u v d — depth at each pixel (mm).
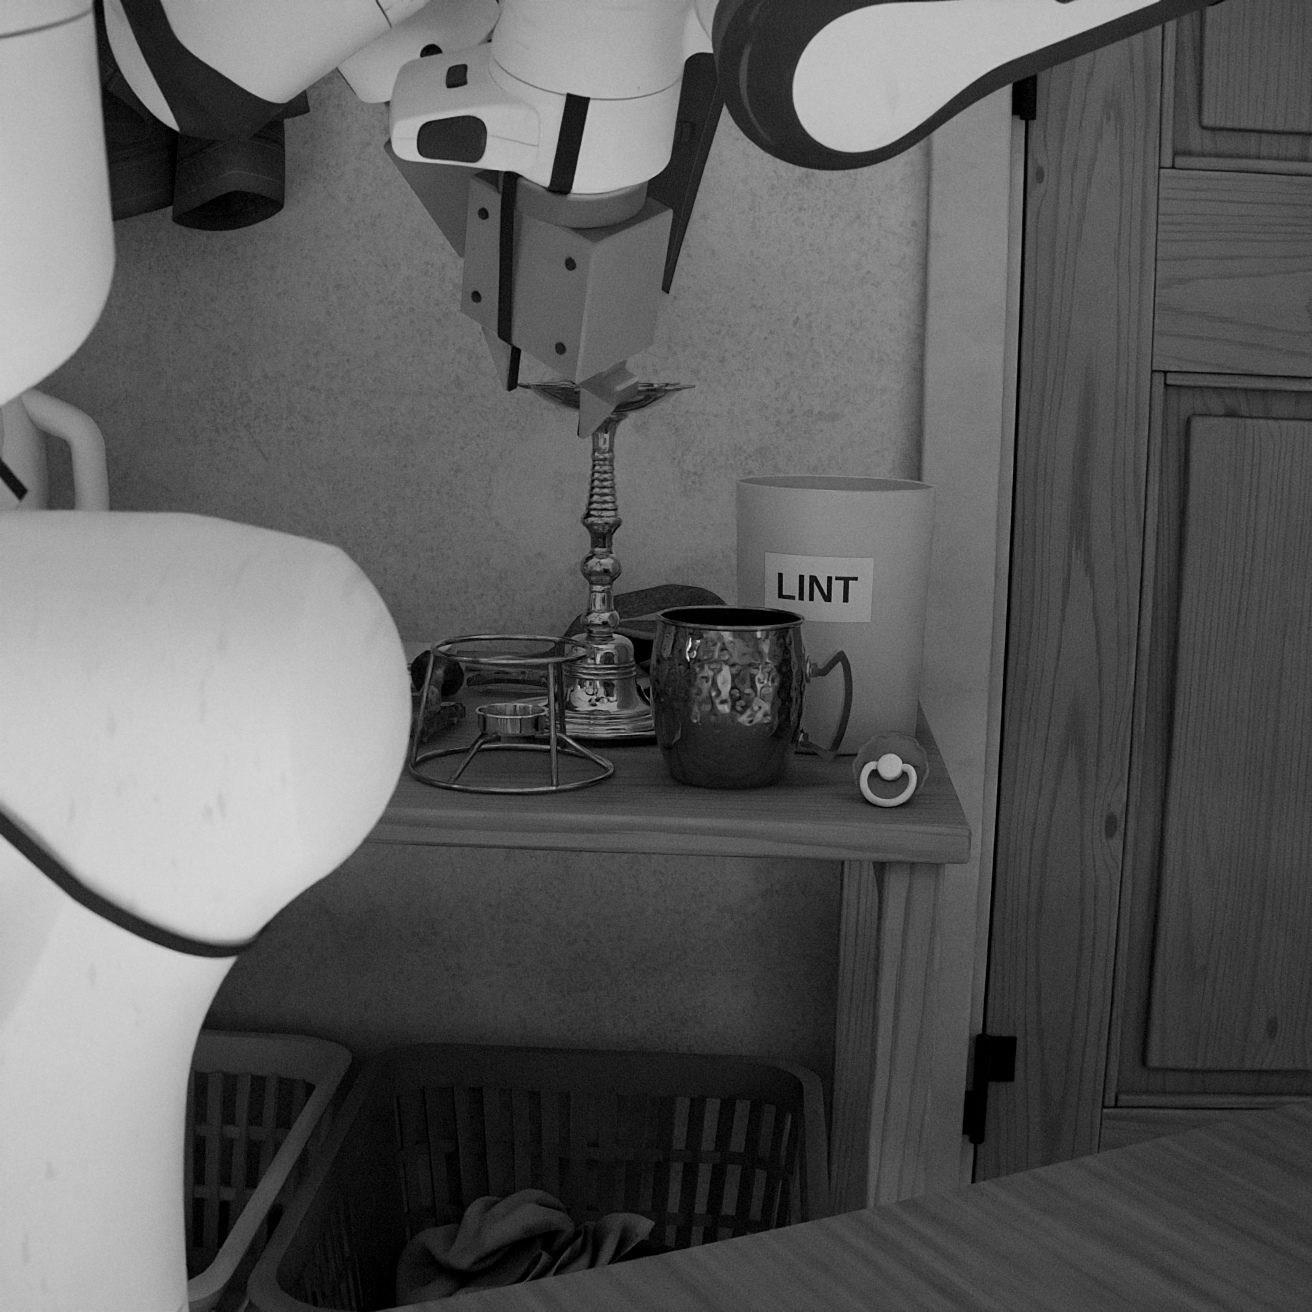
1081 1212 994
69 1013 526
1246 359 1532
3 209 461
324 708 517
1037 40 785
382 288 1561
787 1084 1580
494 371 1567
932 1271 929
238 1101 1628
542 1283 910
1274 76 1497
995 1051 1636
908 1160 1109
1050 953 1623
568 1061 1607
